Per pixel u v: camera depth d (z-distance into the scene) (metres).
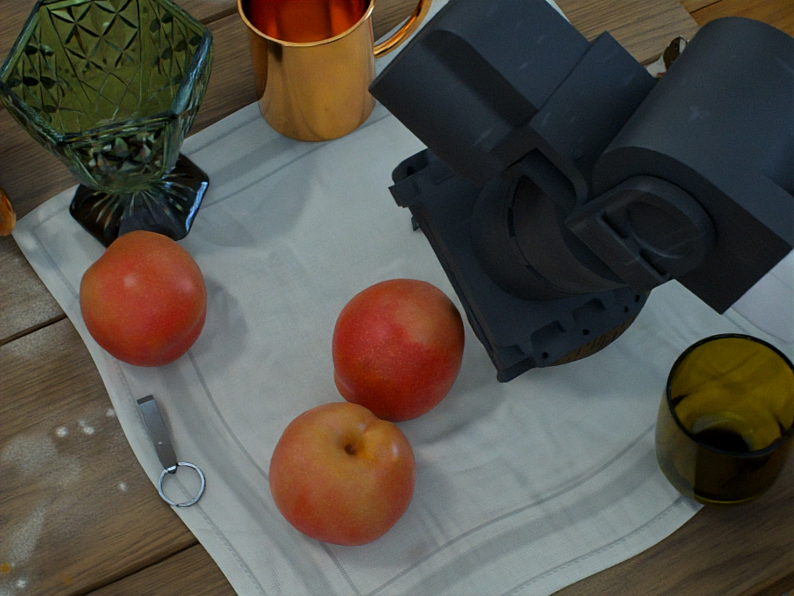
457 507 1.003
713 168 0.529
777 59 0.551
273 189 1.132
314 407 1.042
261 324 1.075
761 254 0.538
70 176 1.143
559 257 0.618
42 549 0.995
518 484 1.010
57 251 1.109
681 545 0.986
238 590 0.977
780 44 0.554
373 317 0.983
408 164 0.717
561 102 0.584
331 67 1.092
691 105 0.541
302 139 1.149
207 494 1.011
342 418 0.952
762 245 0.534
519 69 0.582
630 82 0.597
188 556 0.991
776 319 0.559
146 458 1.025
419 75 0.597
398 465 0.950
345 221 1.116
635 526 0.993
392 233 1.110
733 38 0.557
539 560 0.983
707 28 0.571
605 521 0.995
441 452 1.023
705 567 0.978
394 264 1.097
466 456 1.021
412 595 0.974
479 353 1.059
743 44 0.554
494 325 0.703
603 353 1.057
